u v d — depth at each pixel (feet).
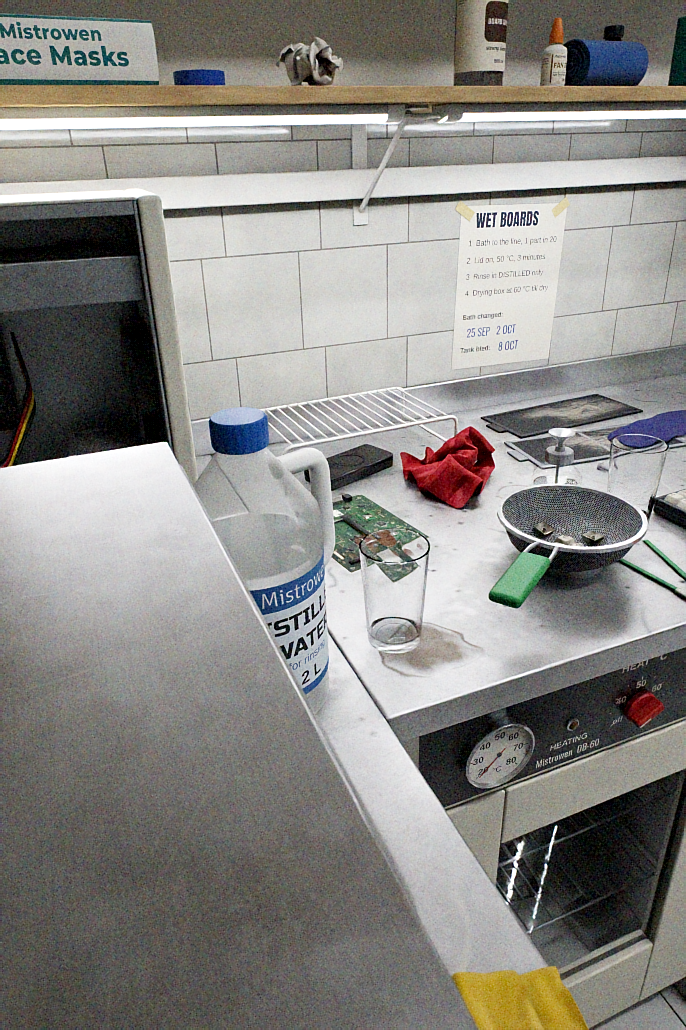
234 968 0.451
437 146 3.602
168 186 3.136
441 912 1.469
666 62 3.932
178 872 0.513
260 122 2.640
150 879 0.509
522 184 3.775
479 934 1.425
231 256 3.438
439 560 2.735
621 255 4.300
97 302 2.384
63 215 2.189
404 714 2.001
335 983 0.441
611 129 3.934
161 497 1.086
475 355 4.190
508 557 2.740
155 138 3.114
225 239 3.396
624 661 2.290
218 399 3.704
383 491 3.309
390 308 3.865
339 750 1.877
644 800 3.782
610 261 4.287
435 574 2.645
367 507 3.153
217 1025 0.422
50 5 2.818
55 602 0.834
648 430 3.843
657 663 2.595
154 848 0.532
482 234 3.892
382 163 3.241
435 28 3.401
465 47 3.007
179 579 0.872
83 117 2.408
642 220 4.255
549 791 2.668
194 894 0.497
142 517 1.027
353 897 0.492
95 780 0.592
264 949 0.461
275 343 3.699
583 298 4.322
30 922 0.483
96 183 3.027
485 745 2.372
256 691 0.685
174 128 3.126
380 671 2.159
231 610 0.809
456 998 0.431
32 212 2.159
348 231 3.606
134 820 0.555
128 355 2.535
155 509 1.049
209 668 0.718
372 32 3.303
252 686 0.692
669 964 3.755
